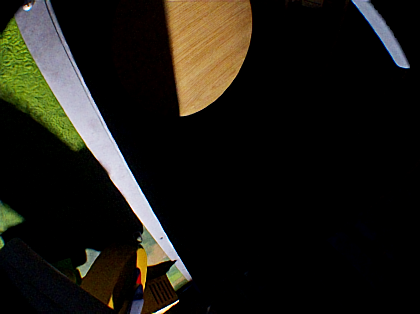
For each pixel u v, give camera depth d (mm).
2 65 69
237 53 453
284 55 1367
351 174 1623
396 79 846
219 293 2046
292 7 1135
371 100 1231
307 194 2124
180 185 2019
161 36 333
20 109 84
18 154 96
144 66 352
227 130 1853
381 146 1117
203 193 2459
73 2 492
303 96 1340
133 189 170
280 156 2007
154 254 305
